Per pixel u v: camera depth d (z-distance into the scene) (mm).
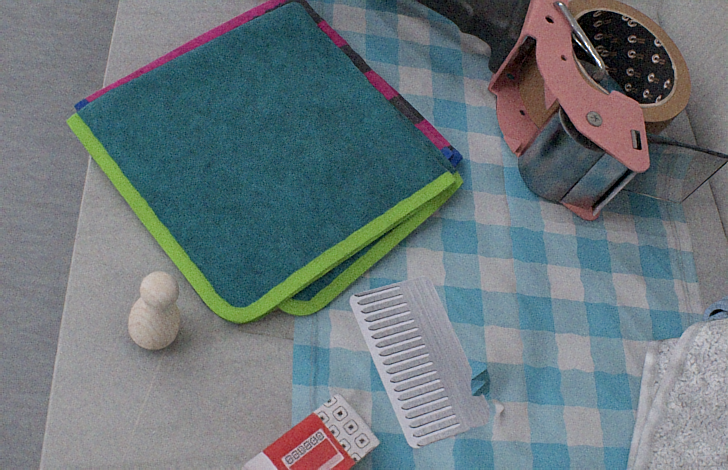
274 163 494
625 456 482
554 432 478
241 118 504
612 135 513
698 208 591
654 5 686
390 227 499
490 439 466
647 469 464
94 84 1530
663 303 541
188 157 483
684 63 575
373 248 495
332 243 479
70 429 413
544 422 480
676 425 477
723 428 474
